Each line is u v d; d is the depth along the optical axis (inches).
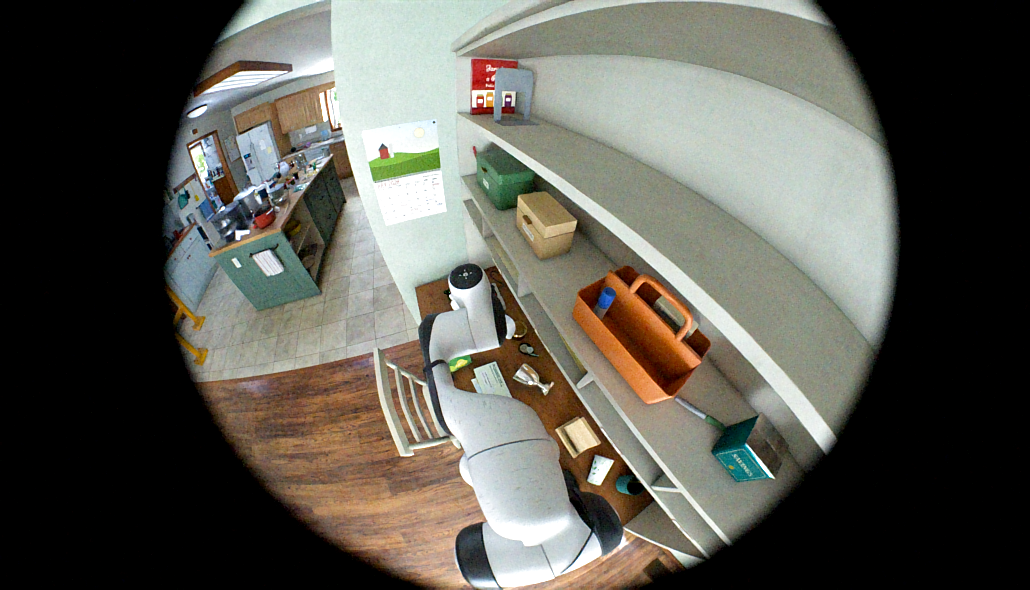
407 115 27.96
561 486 5.74
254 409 24.80
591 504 5.71
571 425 25.72
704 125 11.31
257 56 25.82
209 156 59.48
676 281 7.16
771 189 8.49
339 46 16.76
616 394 12.31
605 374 13.52
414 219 38.65
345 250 91.36
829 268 5.56
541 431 8.25
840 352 2.99
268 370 37.63
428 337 14.26
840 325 3.96
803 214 6.89
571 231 21.74
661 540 7.39
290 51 38.15
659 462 8.42
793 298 5.70
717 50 6.18
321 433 31.71
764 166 8.56
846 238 4.50
